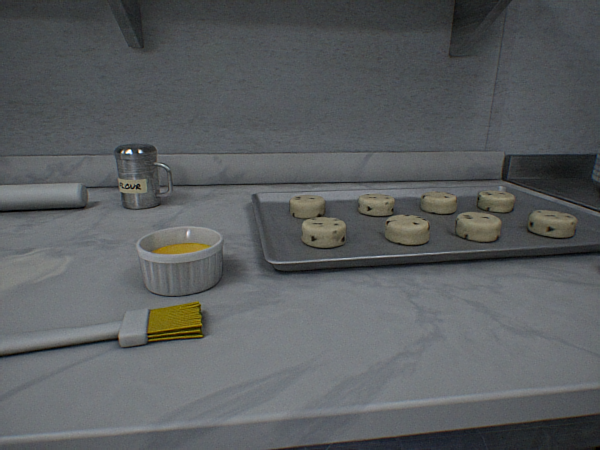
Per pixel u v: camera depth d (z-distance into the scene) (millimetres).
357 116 899
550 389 273
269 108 869
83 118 827
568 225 549
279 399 261
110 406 253
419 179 936
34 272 441
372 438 264
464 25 815
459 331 338
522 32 889
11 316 354
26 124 816
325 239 508
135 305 375
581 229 600
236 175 877
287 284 420
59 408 251
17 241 535
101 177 841
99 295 393
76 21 771
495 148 964
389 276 441
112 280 425
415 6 843
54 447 233
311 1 815
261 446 253
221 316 358
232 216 654
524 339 328
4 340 301
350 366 293
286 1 809
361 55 860
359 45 853
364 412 255
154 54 807
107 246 520
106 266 460
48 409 250
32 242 532
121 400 258
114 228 590
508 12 869
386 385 274
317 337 328
